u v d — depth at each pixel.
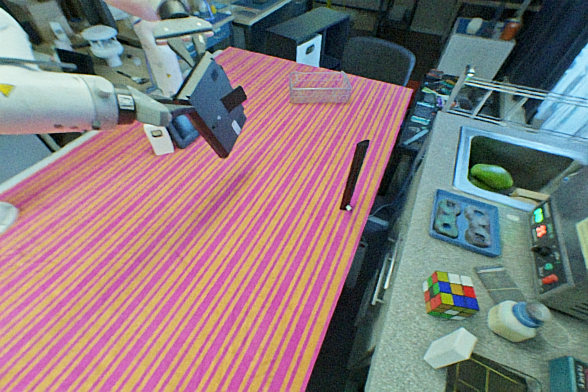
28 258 0.628
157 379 0.483
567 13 1.562
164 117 0.417
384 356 0.538
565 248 0.578
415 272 0.653
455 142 0.975
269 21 2.704
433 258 0.678
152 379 0.483
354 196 0.763
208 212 0.719
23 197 0.742
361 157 0.580
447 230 0.715
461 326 0.577
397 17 3.704
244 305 0.567
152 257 0.634
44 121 0.332
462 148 0.950
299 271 0.617
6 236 0.664
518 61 2.037
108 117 0.382
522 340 0.563
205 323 0.543
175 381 0.482
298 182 0.794
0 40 0.311
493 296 0.619
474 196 0.812
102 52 1.456
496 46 2.001
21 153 1.899
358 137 0.934
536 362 0.538
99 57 1.621
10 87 0.302
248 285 0.595
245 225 0.695
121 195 0.752
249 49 2.225
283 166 0.836
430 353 0.518
